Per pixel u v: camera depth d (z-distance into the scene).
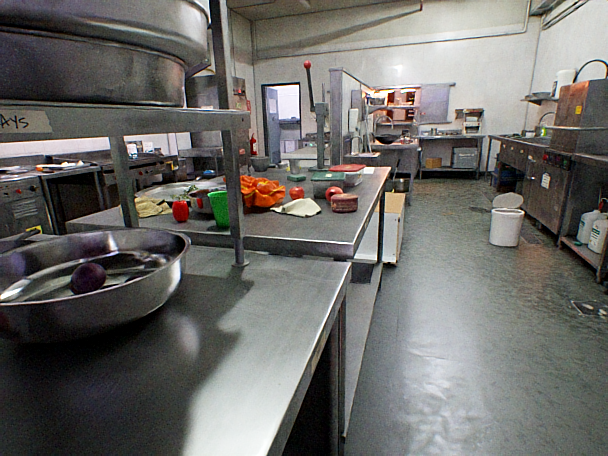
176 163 4.507
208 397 0.466
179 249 0.798
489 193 5.646
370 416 1.477
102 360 0.548
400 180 5.266
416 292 2.513
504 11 6.399
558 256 3.064
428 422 1.439
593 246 2.818
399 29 6.994
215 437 0.406
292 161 2.144
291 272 0.845
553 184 3.380
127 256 0.867
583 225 2.988
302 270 0.854
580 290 2.466
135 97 0.483
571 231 3.211
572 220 3.183
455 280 2.678
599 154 2.971
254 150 8.134
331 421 0.987
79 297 0.515
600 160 2.565
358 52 7.346
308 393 1.040
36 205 2.852
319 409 1.044
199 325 0.634
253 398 0.462
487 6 6.454
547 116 5.695
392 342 1.960
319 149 2.244
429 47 6.923
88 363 0.542
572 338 1.945
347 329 1.714
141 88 0.489
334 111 3.416
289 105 11.066
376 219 2.974
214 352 0.557
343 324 1.027
